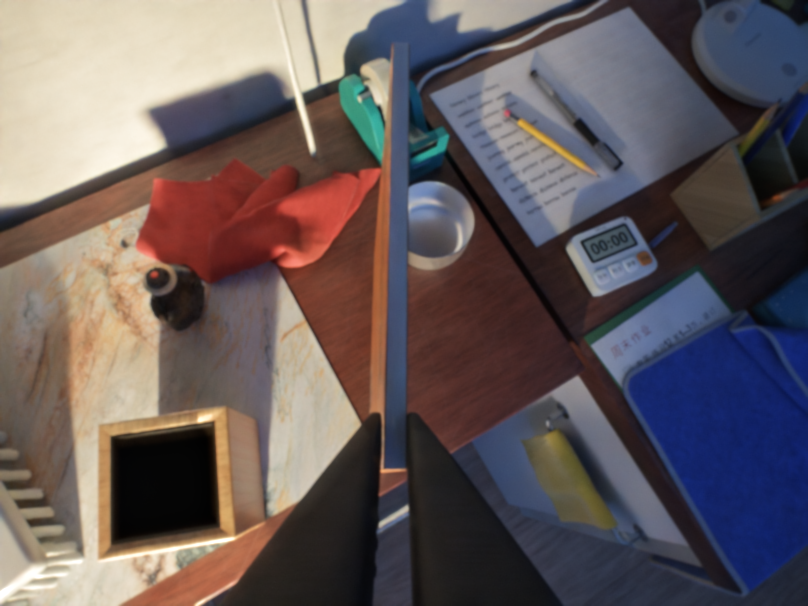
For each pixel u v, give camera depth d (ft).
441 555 0.339
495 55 1.989
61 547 1.225
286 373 1.452
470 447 3.926
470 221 1.550
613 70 2.005
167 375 1.425
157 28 1.294
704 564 1.572
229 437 1.075
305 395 1.438
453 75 1.943
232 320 1.487
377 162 1.689
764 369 1.652
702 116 1.970
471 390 1.482
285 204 1.529
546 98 1.937
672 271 1.761
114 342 1.441
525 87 1.945
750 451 1.576
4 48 1.141
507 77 1.953
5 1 1.061
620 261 1.689
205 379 1.430
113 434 1.056
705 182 1.688
